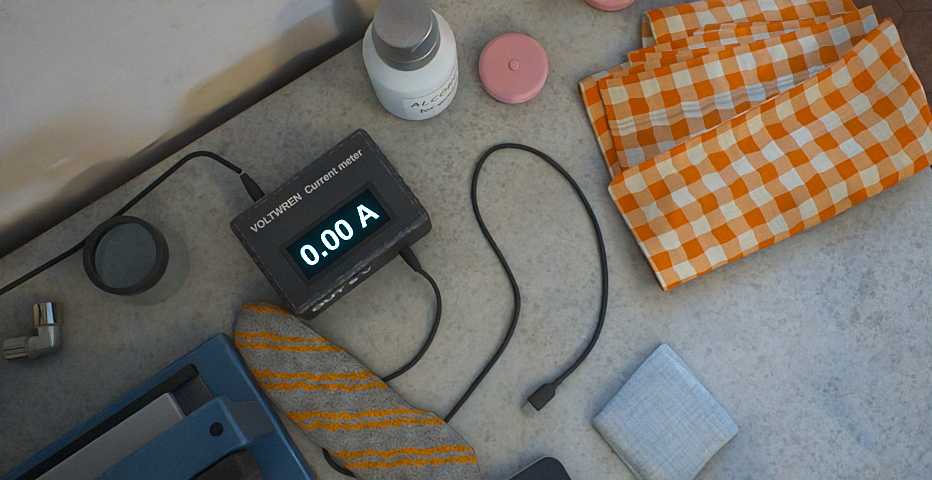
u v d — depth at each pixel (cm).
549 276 58.9
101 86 50.6
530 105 60.9
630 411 56.6
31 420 57.1
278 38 58.0
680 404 56.7
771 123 58.8
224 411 46.9
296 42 59.9
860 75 59.0
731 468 56.7
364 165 55.4
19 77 45.4
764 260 59.1
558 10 62.2
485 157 59.9
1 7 40.1
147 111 56.3
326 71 61.3
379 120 60.7
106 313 58.3
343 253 54.3
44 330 56.6
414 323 58.3
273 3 53.7
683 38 60.7
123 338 58.0
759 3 61.4
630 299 58.6
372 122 60.7
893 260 59.1
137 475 46.2
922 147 57.9
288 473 54.4
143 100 54.8
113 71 50.0
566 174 59.7
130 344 58.0
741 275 58.9
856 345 58.1
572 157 60.3
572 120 60.8
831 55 60.0
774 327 58.3
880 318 58.4
